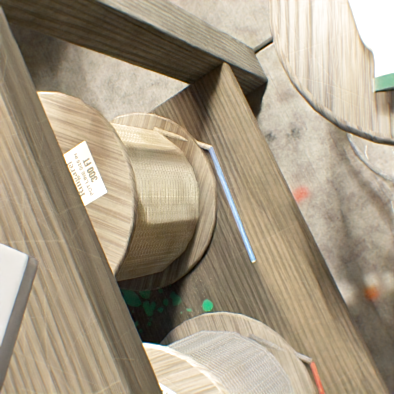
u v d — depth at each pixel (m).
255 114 1.203
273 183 0.978
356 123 0.677
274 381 0.911
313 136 1.157
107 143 0.806
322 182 1.150
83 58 1.364
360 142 1.122
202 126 1.028
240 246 1.000
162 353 0.773
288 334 0.968
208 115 1.023
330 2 0.689
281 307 0.972
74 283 0.402
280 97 1.183
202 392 0.751
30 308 0.416
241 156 1.000
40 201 0.413
